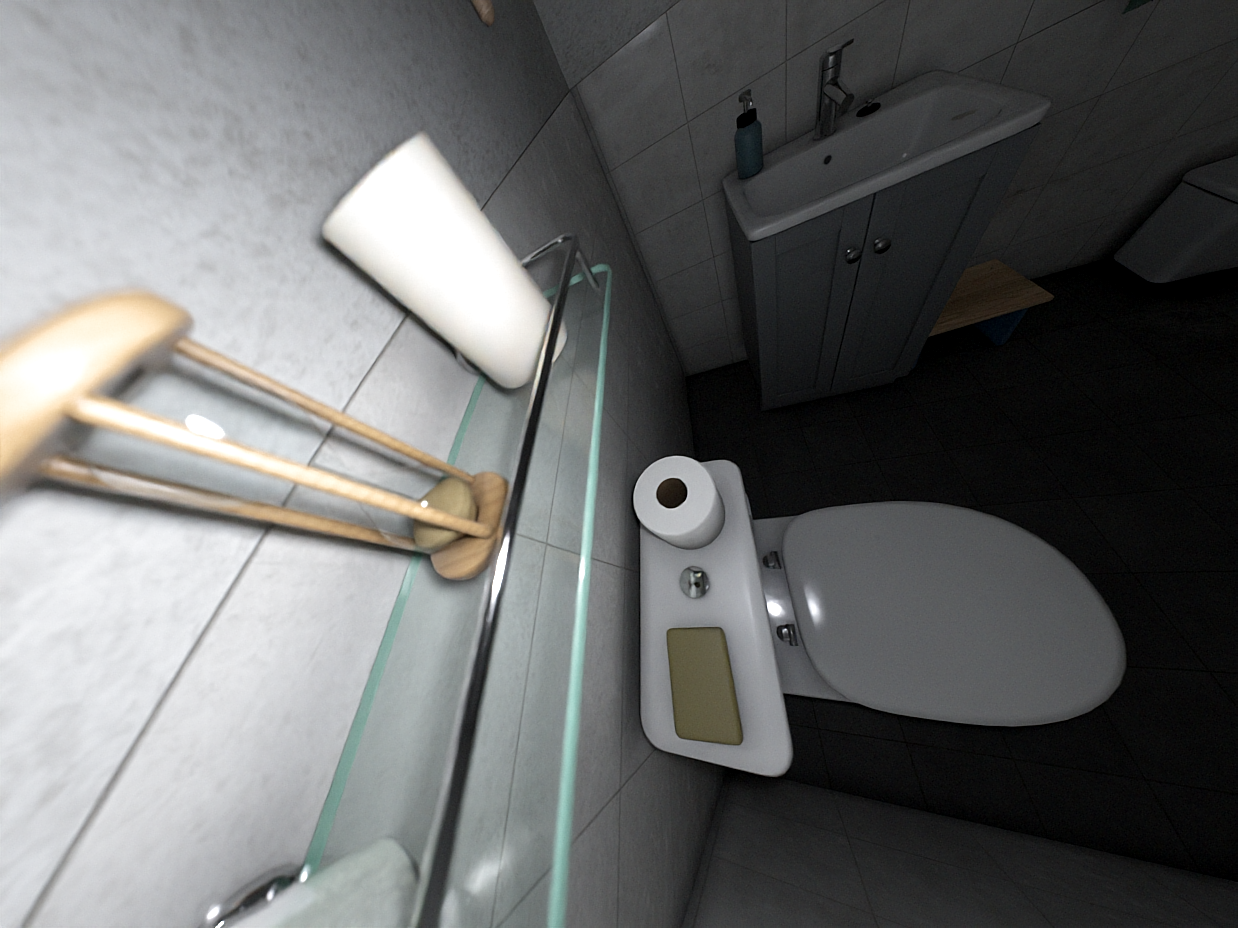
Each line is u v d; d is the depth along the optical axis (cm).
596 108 73.5
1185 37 56.6
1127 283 89.6
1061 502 75.1
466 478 14.9
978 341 102.8
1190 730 52.6
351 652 14.0
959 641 45.6
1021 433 85.6
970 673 43.5
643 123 75.6
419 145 11.2
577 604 10.4
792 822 59.1
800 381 107.0
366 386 17.0
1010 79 64.1
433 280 13.3
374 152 20.5
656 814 38.1
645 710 34.8
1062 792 56.0
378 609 15.4
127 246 10.4
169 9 12.3
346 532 11.0
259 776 10.6
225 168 13.2
